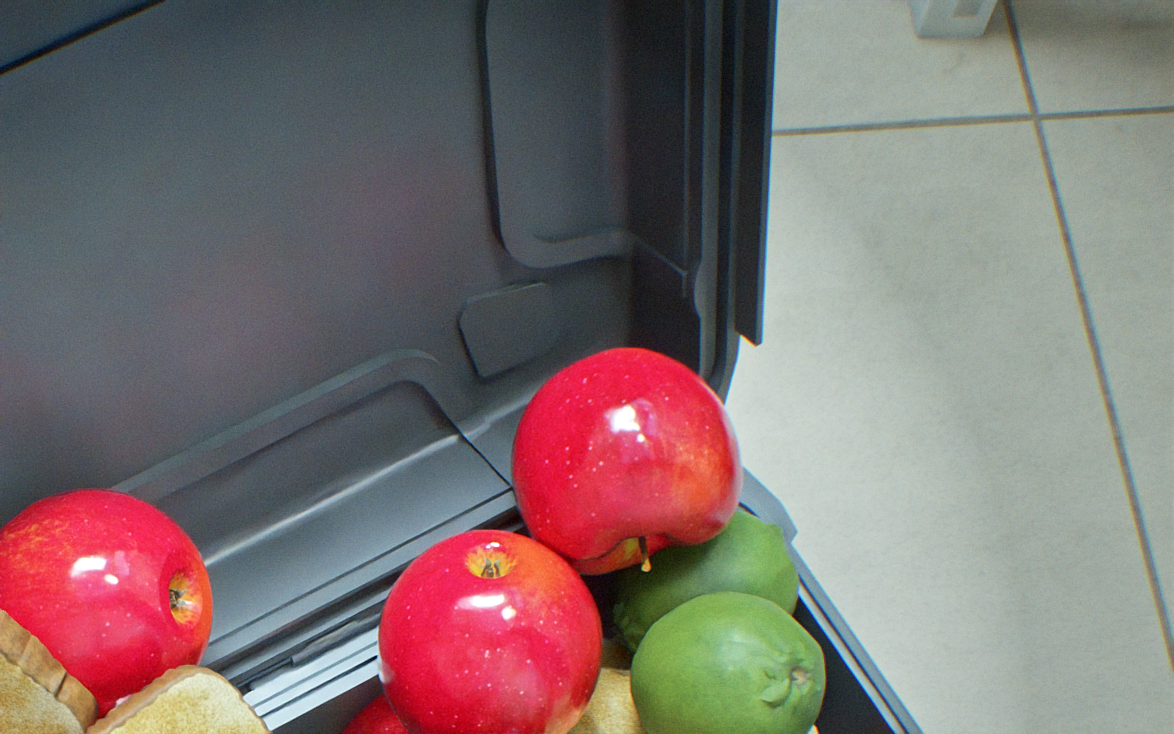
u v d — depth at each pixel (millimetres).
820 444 902
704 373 767
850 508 892
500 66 675
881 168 952
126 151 636
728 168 698
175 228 664
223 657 740
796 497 893
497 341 763
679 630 699
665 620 711
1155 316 926
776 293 929
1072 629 873
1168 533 889
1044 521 890
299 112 657
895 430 905
